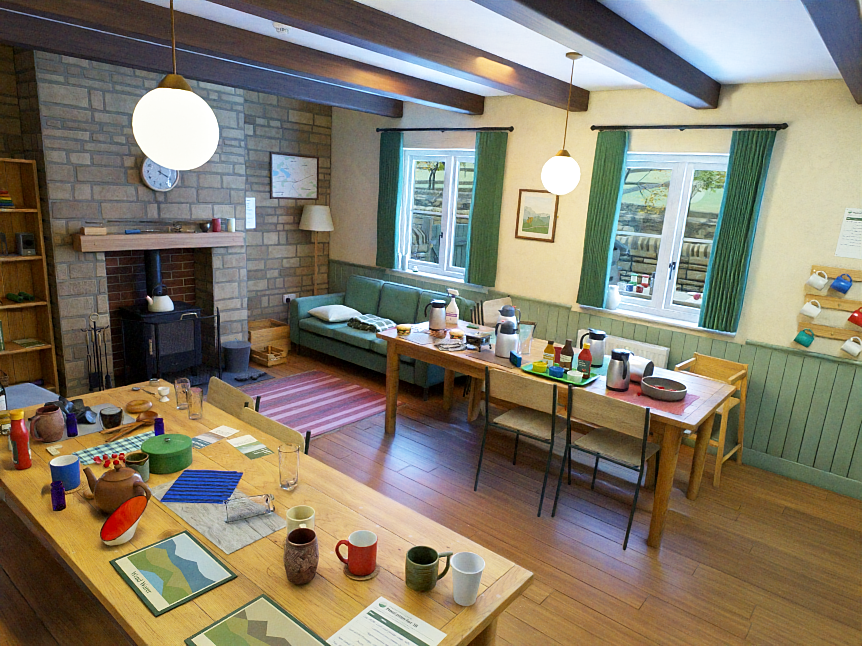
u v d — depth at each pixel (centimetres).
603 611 260.7
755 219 389.0
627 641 244.1
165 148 162.1
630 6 245.9
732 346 413.4
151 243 460.8
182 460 206.9
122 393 273.9
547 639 242.1
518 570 165.2
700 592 277.6
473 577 146.6
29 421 237.8
